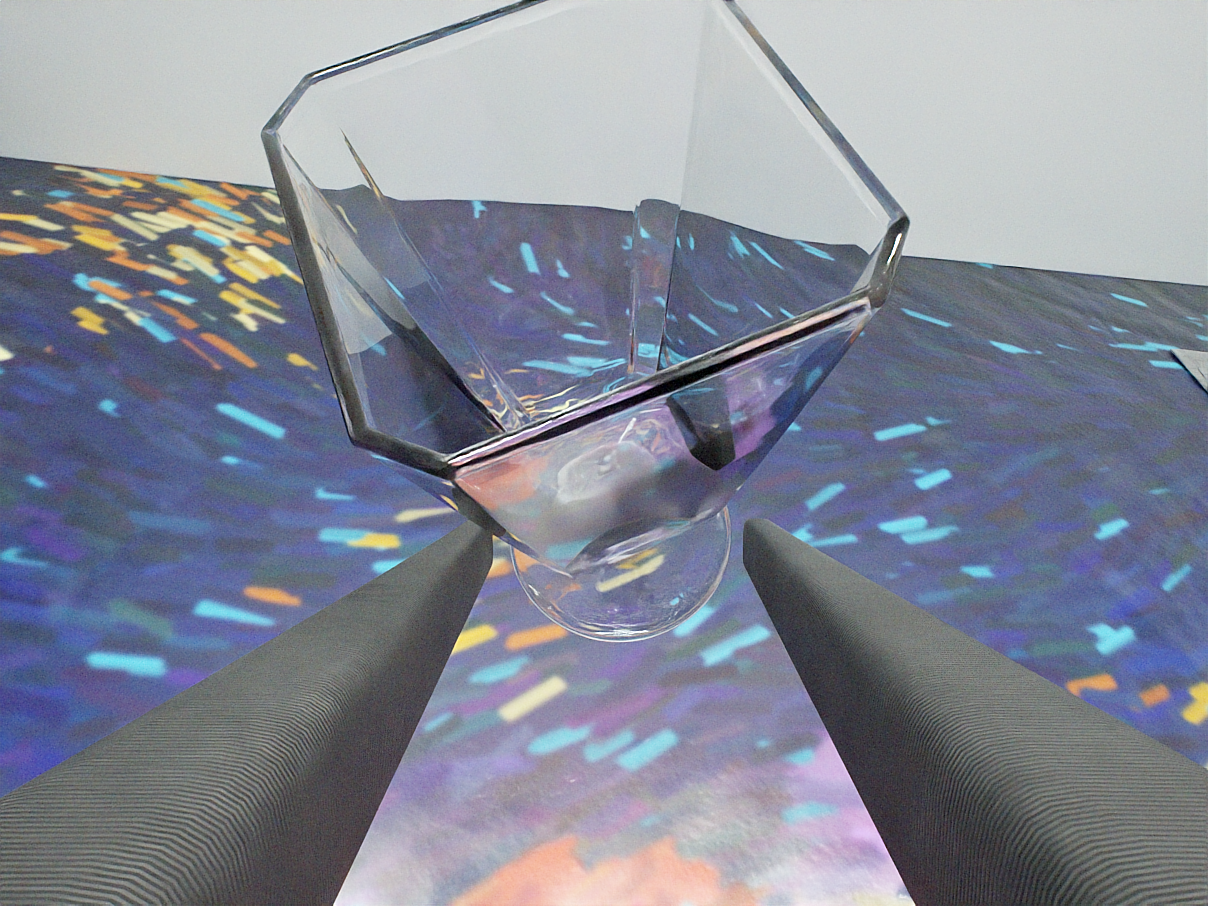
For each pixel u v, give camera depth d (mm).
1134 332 538
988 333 508
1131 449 443
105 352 370
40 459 322
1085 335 525
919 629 61
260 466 337
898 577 349
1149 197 545
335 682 53
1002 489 402
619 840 252
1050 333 520
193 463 332
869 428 420
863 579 77
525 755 266
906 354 476
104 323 384
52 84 444
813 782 276
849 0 438
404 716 65
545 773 263
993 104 488
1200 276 598
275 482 332
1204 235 571
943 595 346
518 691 282
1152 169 529
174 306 401
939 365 473
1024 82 479
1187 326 556
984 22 452
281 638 60
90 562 292
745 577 335
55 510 306
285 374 379
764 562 95
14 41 427
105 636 273
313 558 308
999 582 356
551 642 298
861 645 60
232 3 420
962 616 339
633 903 240
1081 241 567
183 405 355
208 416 352
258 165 485
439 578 80
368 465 347
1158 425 464
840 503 376
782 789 272
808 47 455
